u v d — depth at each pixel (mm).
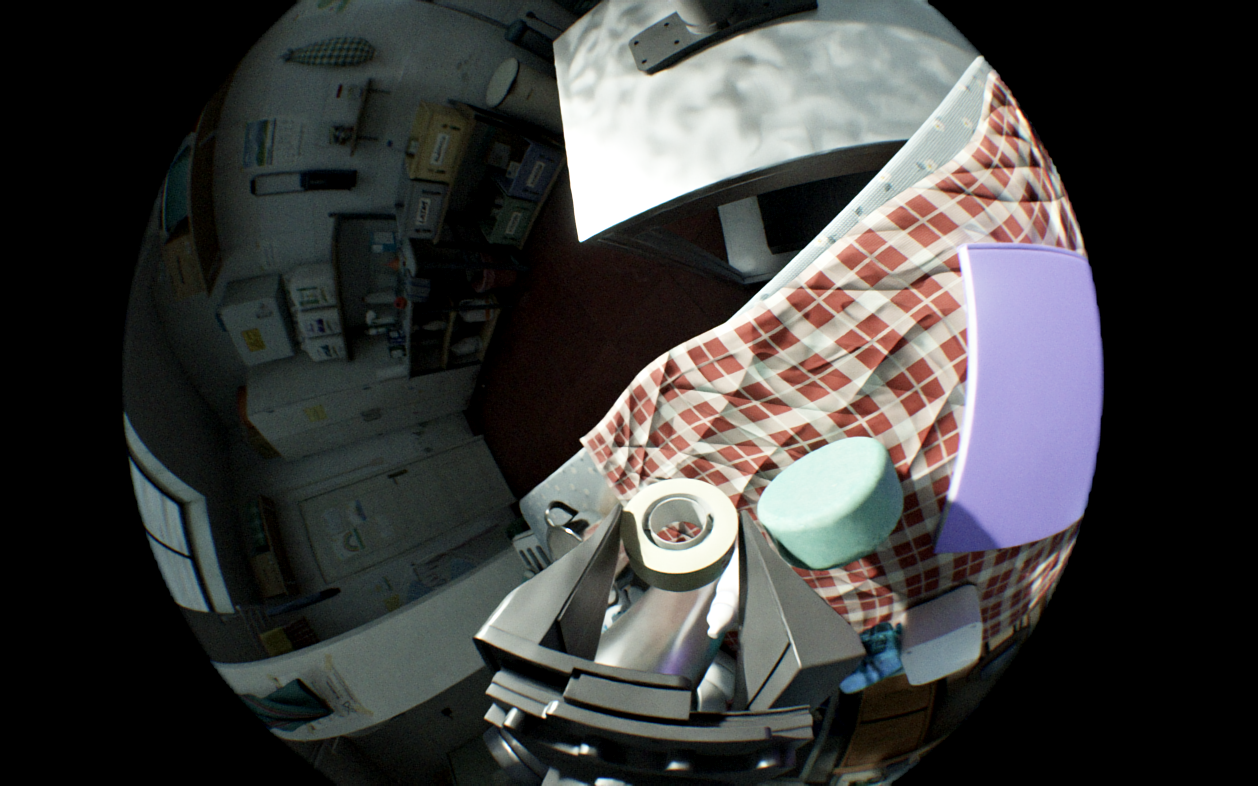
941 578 72
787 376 136
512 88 813
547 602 66
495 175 1319
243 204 436
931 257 72
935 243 68
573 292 1435
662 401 195
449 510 2145
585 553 90
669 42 147
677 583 93
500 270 1634
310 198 759
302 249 916
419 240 1485
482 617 452
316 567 1126
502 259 1666
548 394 1778
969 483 63
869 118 91
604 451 247
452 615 420
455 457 2478
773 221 570
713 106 161
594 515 241
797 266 121
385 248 1188
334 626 939
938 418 82
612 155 236
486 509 2357
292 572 951
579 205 279
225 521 604
